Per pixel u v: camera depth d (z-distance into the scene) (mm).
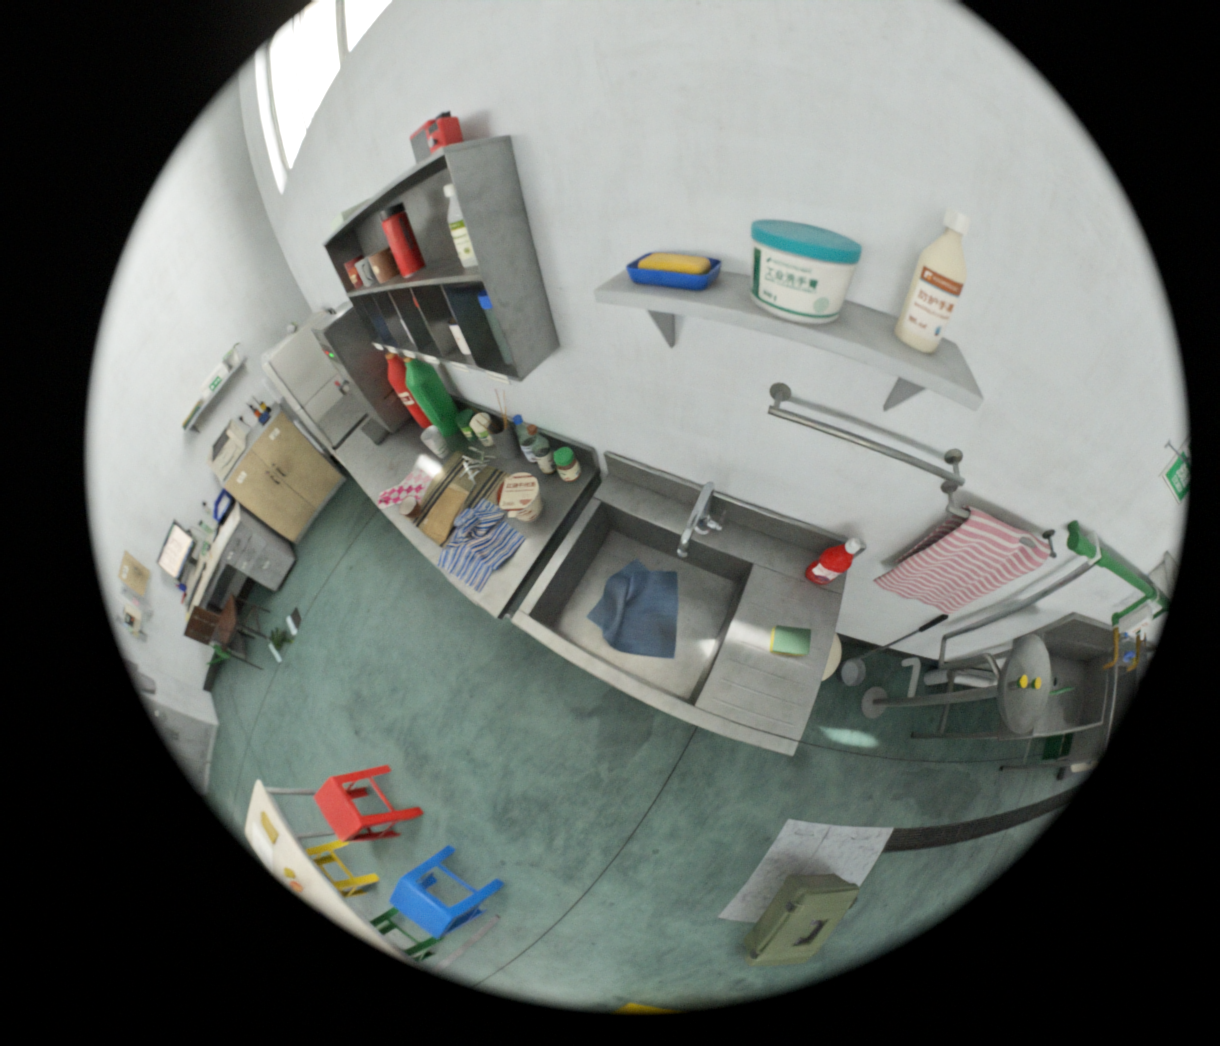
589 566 1014
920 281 216
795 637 613
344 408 1461
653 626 860
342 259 675
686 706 572
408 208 522
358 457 1174
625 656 823
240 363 1101
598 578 985
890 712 941
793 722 509
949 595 515
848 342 272
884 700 921
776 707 540
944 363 247
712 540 829
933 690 926
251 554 1223
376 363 1040
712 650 785
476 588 781
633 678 626
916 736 777
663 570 986
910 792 592
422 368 966
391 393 1155
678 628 864
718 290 352
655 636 846
